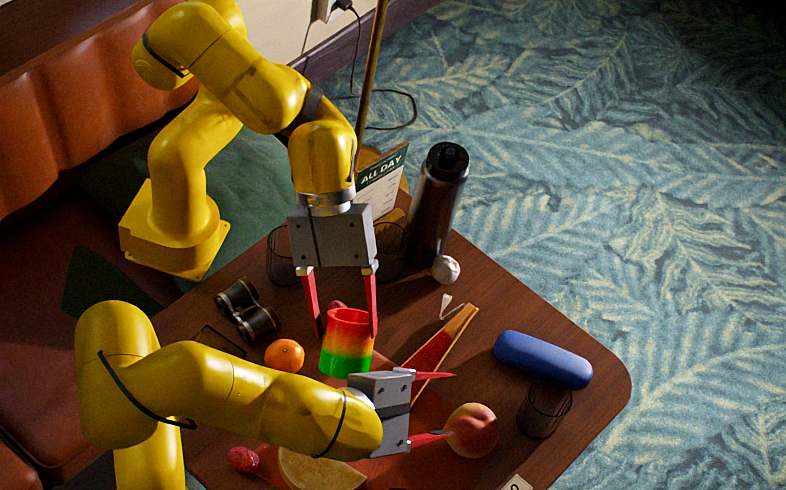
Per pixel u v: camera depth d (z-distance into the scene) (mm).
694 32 3411
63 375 2023
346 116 3043
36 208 2163
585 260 2875
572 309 2784
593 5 3422
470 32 3288
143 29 2109
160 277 2171
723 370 2742
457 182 1711
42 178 2121
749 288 2893
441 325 1843
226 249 2101
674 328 2793
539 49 3286
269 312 1764
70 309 2101
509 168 3015
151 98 2227
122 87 2149
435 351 1797
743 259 2944
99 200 2170
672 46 3365
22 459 1944
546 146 3077
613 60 3300
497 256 2846
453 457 1713
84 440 1972
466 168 1704
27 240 2169
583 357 1845
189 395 1149
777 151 3177
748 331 2817
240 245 2114
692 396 2689
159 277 2171
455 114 3100
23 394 1994
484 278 1908
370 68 2500
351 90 2996
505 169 3012
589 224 2943
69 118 2087
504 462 1720
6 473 1914
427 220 1786
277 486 1650
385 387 1420
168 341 1761
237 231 2115
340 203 1462
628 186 3034
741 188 3082
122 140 2249
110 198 2149
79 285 2132
